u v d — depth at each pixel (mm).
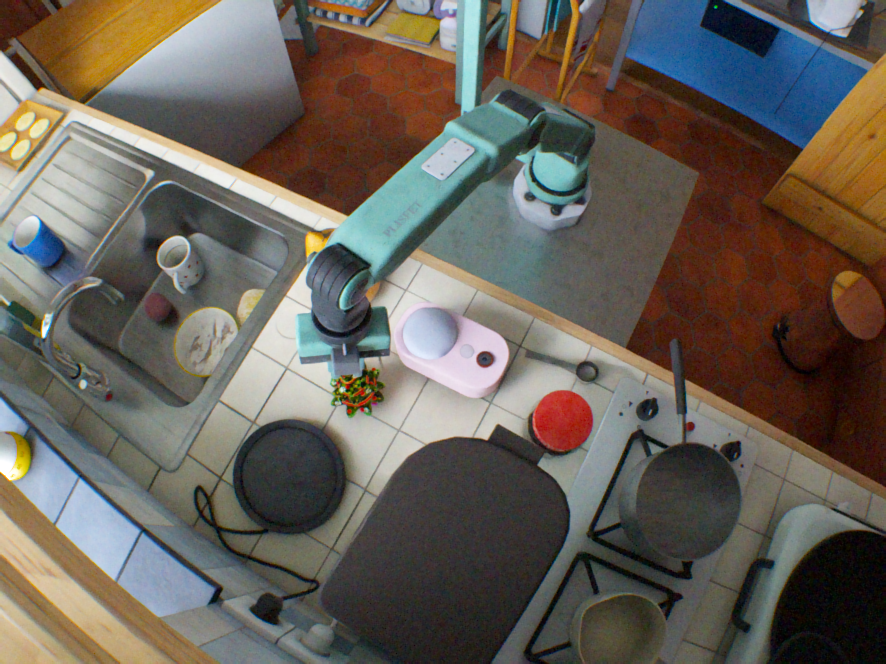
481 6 846
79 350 903
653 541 737
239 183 1029
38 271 976
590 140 965
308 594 761
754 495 800
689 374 1814
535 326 914
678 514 750
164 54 1464
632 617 697
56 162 1087
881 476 1209
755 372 1811
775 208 2040
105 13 1494
